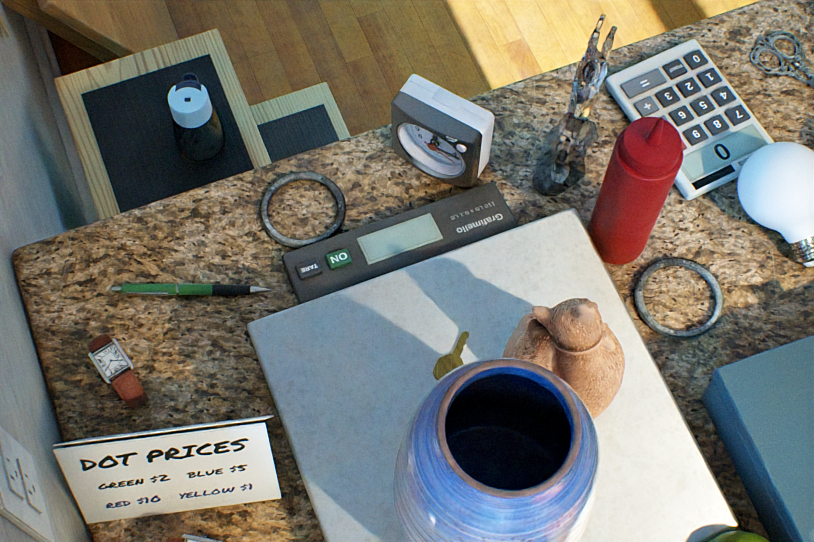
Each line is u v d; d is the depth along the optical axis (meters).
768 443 0.918
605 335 0.873
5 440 0.767
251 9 2.279
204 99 1.501
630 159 0.904
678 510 0.922
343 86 2.205
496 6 2.287
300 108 1.900
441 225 1.048
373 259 1.029
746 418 0.926
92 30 1.891
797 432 0.922
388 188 1.088
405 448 0.791
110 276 1.047
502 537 0.754
